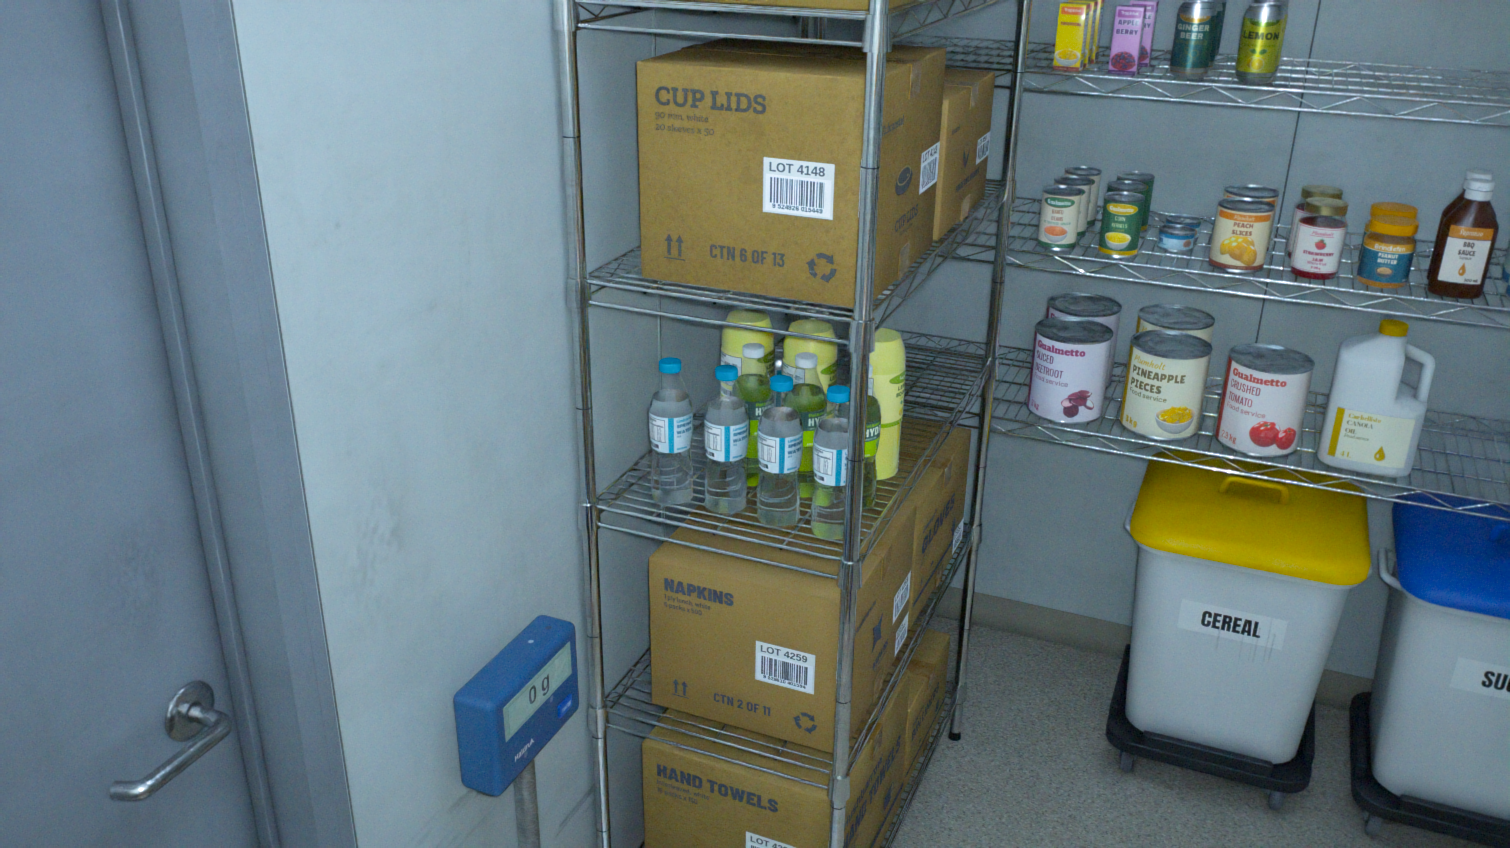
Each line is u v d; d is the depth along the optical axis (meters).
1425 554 2.399
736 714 2.019
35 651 1.153
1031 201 2.852
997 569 3.239
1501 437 2.649
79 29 1.088
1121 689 2.813
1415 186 2.537
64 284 1.116
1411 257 2.219
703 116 1.653
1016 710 2.989
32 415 1.109
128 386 1.200
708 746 2.124
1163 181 2.723
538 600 1.870
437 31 1.426
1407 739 2.473
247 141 1.176
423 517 1.561
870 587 1.950
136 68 1.121
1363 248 2.252
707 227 1.711
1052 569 3.177
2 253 1.056
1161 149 2.701
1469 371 2.625
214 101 1.131
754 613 1.928
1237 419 2.436
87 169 1.118
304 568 1.352
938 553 2.409
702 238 1.721
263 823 1.464
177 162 1.148
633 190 1.930
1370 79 2.292
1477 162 2.478
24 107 1.052
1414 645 2.398
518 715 1.671
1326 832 2.623
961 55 2.792
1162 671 2.619
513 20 1.560
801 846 2.067
